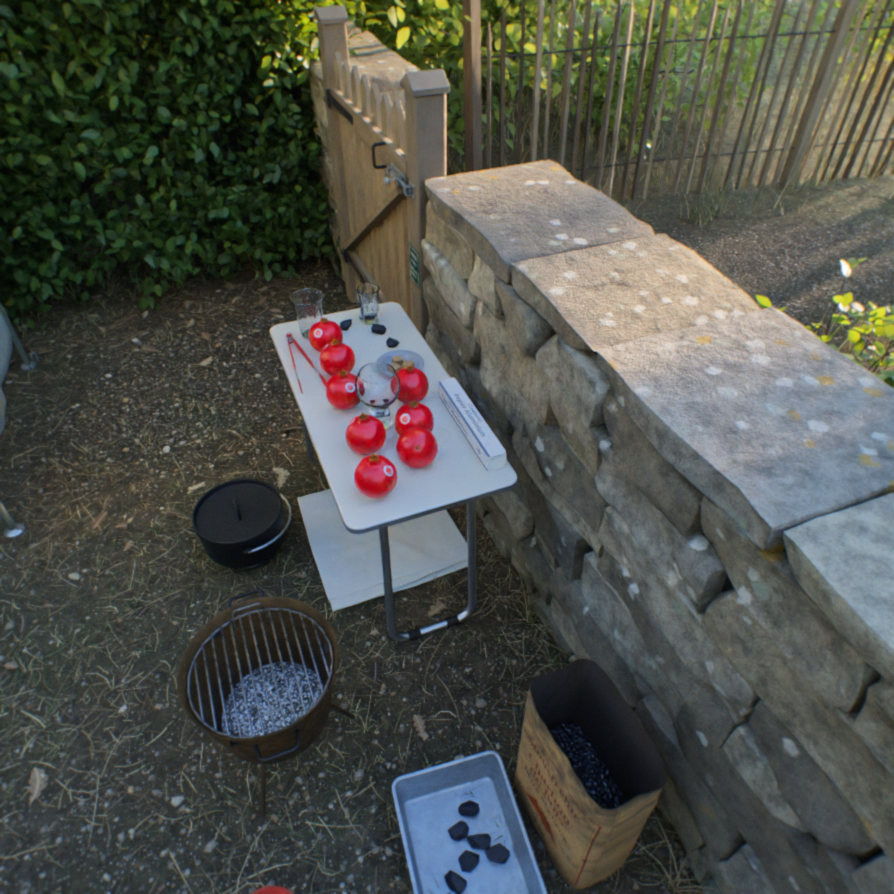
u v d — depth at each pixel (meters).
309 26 2.651
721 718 1.201
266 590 1.977
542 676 1.311
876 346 2.122
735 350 1.259
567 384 1.434
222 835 1.496
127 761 1.613
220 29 2.632
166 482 2.310
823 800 1.005
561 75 5.385
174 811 1.533
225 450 2.418
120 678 1.772
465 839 1.480
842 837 0.983
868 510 0.966
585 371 1.314
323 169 3.058
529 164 2.001
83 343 2.936
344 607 1.919
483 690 1.747
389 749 1.635
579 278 1.467
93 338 2.965
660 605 1.294
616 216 1.706
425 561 2.020
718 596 1.143
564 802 1.262
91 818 1.522
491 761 1.537
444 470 1.551
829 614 0.887
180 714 1.700
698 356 1.246
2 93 2.431
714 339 1.291
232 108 2.892
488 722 1.684
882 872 0.932
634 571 1.359
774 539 0.960
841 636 0.904
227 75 2.769
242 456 2.408
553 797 1.309
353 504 1.472
